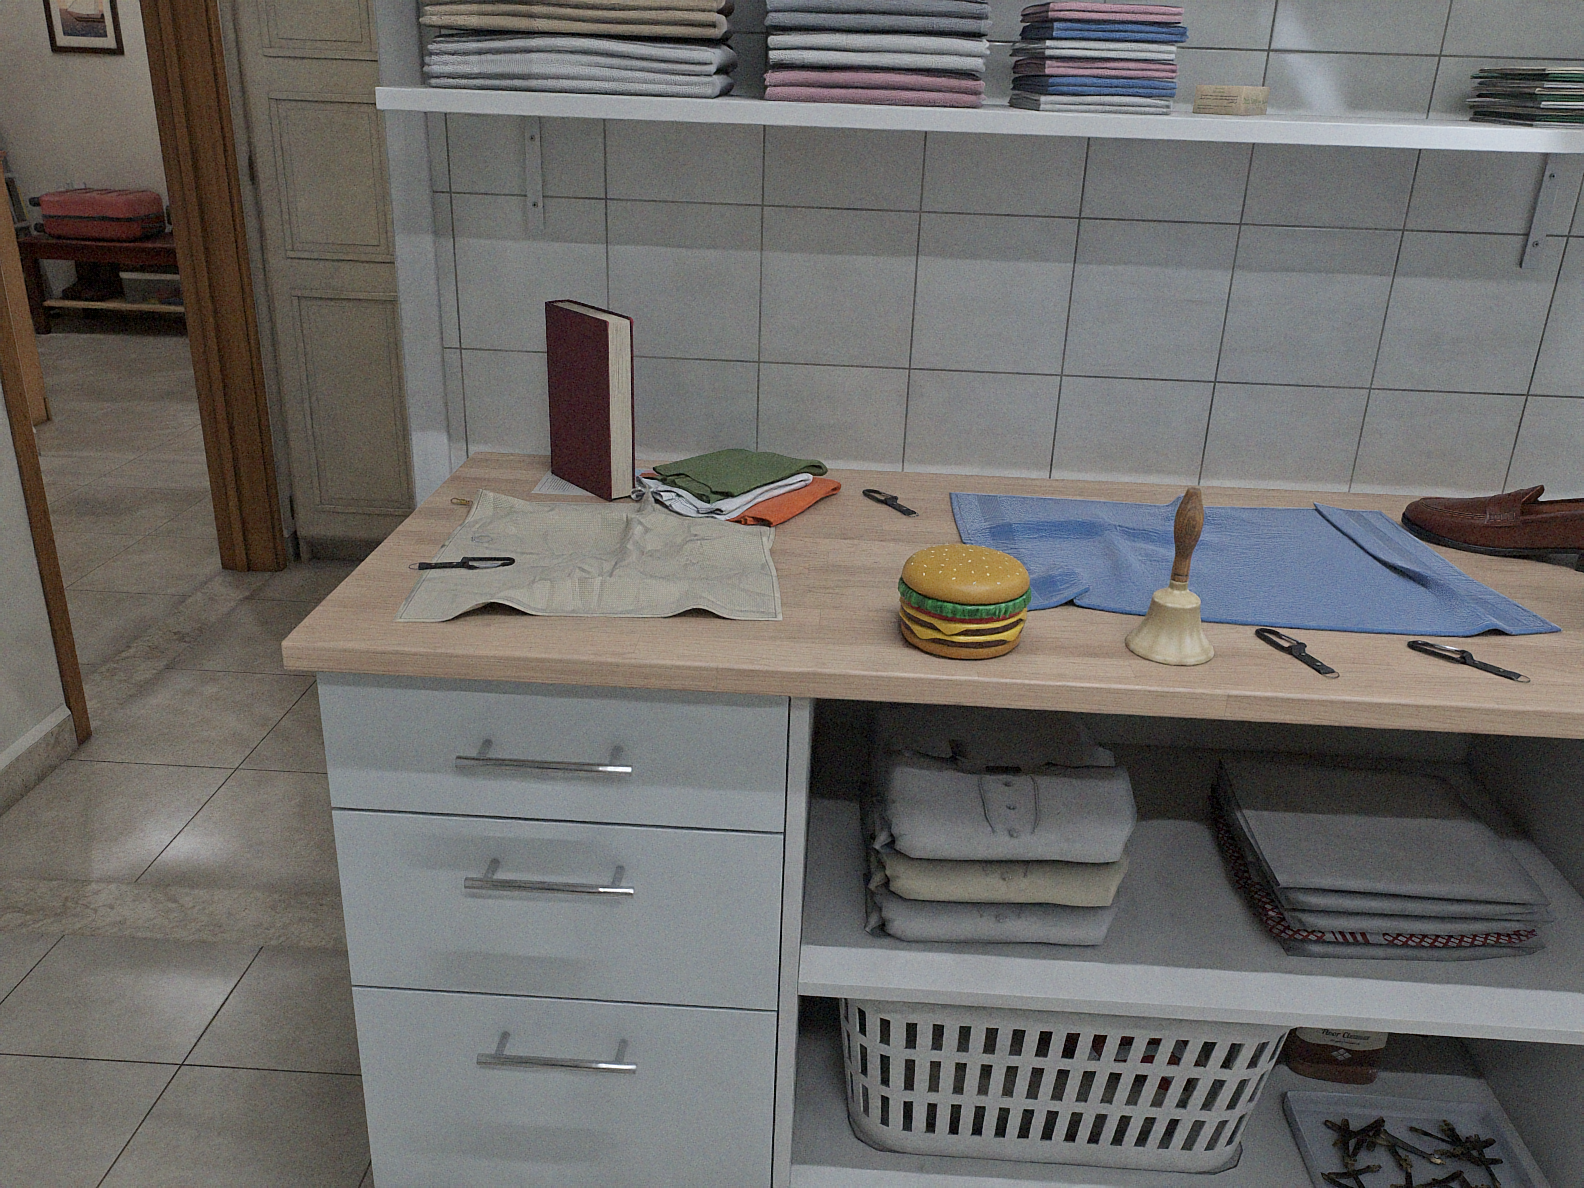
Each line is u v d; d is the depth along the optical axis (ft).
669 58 4.402
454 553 4.619
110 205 20.171
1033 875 4.540
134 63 20.876
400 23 5.140
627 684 3.884
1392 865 4.838
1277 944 4.760
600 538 4.797
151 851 7.724
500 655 3.870
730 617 4.154
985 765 4.966
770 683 3.858
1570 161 5.158
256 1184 5.497
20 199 21.425
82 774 8.506
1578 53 5.012
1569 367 5.459
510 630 4.021
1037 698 3.832
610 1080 4.631
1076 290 5.440
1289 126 4.242
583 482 5.337
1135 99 4.400
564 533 4.817
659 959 4.420
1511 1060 5.574
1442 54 5.036
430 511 5.037
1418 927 4.664
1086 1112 5.081
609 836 4.244
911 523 5.100
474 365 5.691
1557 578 4.769
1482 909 4.661
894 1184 5.122
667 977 4.447
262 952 6.897
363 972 4.504
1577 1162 5.067
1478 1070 5.836
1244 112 4.713
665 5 4.343
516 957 4.447
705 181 5.350
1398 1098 5.533
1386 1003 4.477
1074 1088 5.021
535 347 5.647
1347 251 5.327
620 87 4.431
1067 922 4.612
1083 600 4.371
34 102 21.183
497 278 5.543
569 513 4.854
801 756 4.096
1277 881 4.764
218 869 7.577
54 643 8.543
